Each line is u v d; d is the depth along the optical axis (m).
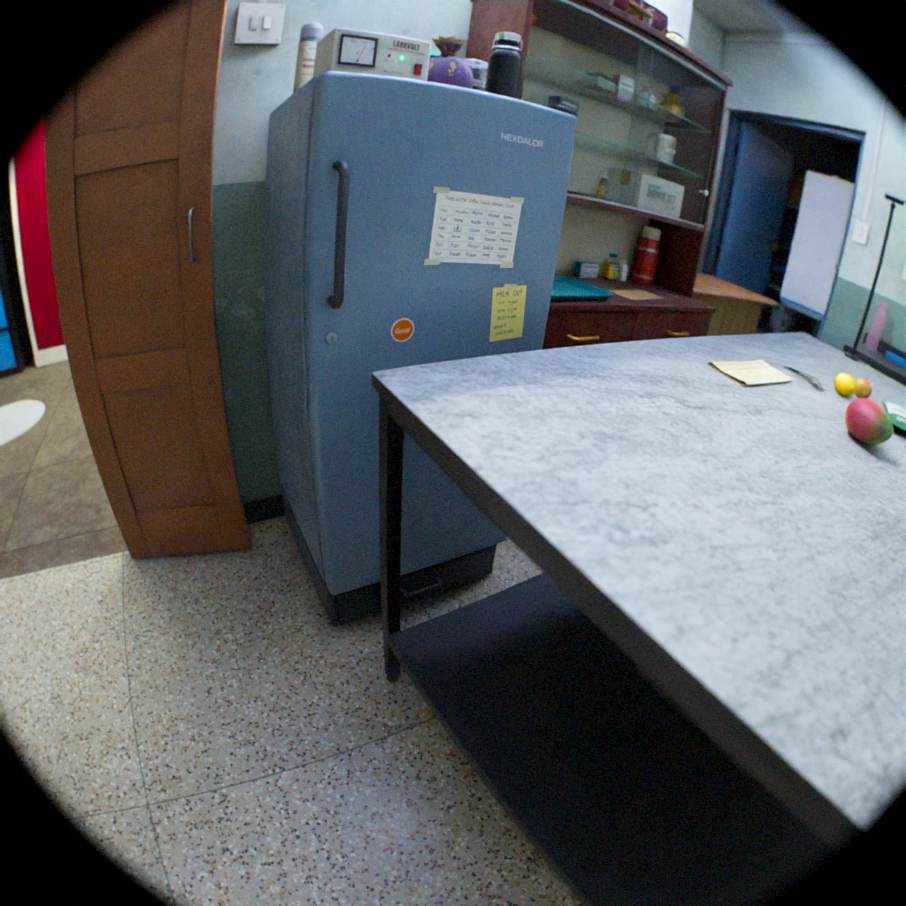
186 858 0.639
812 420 0.820
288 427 1.177
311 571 1.367
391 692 1.141
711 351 1.110
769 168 2.687
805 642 0.348
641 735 0.857
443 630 1.075
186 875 0.605
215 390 1.181
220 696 1.027
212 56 0.716
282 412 1.224
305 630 1.270
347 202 0.668
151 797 0.734
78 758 0.740
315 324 0.799
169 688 1.002
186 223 0.925
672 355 1.017
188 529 1.371
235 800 0.797
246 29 0.786
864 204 1.773
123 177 0.800
